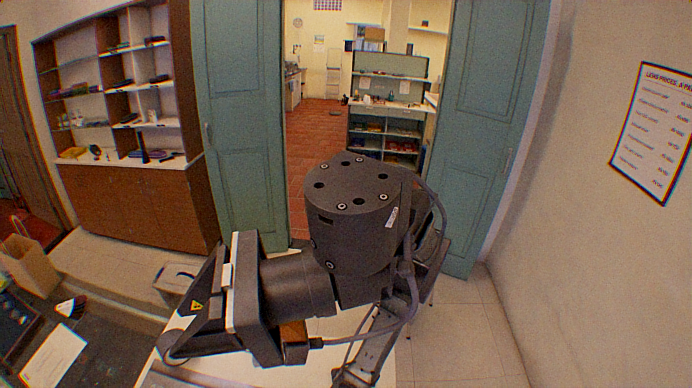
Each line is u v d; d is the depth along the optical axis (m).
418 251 0.303
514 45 1.218
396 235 0.187
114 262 1.913
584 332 0.981
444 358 1.500
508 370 1.390
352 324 1.713
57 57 1.444
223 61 1.405
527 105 1.328
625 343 0.716
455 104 1.529
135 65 1.350
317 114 6.019
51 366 0.440
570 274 1.176
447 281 2.065
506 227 1.942
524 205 1.718
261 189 1.912
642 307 0.679
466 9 1.241
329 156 4.010
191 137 1.664
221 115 1.564
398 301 0.454
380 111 3.172
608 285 0.897
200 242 1.968
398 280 0.462
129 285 1.747
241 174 1.809
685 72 0.483
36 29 1.274
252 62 1.459
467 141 1.596
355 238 0.159
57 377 0.423
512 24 1.169
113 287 1.696
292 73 5.885
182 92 1.479
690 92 0.474
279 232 2.144
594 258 1.018
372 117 3.565
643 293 0.691
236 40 1.365
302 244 2.361
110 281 1.737
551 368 1.143
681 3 0.401
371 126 3.525
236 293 0.180
